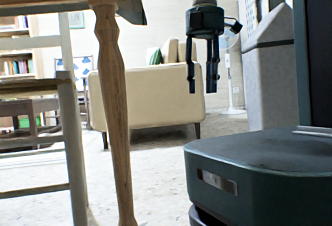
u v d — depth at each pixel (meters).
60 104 0.780
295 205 0.456
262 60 1.986
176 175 1.506
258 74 2.001
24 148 2.939
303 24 0.733
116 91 0.788
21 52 4.356
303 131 0.762
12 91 0.767
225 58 4.516
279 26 1.972
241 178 0.527
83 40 4.687
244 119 3.649
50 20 4.647
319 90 0.713
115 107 0.791
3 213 1.217
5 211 1.238
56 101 3.286
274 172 0.472
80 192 0.796
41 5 0.883
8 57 4.632
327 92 0.695
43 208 1.228
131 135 3.171
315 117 0.731
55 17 4.648
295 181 0.452
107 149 2.457
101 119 2.421
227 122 3.509
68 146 0.784
